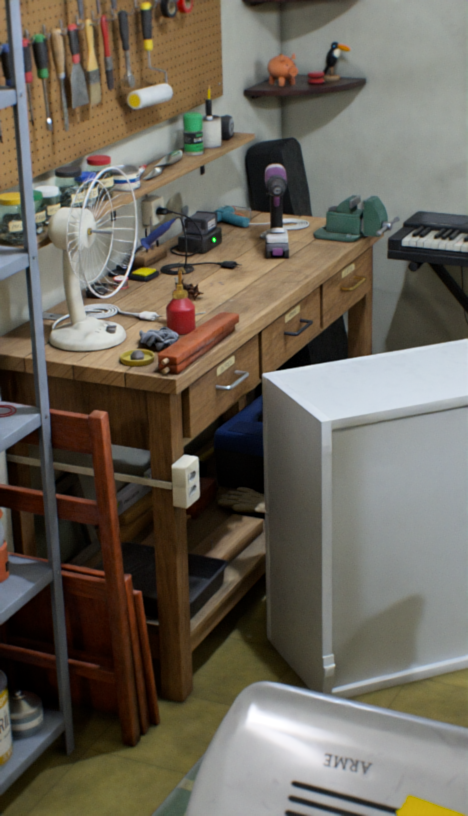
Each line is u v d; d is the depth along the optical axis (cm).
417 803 83.2
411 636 398.9
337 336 533.3
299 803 85.7
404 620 396.3
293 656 406.9
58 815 354.0
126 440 376.0
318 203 535.7
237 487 470.8
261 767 87.0
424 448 380.3
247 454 464.5
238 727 88.1
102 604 372.6
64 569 368.5
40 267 402.4
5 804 358.3
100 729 385.3
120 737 381.9
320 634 387.0
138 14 426.3
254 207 520.2
